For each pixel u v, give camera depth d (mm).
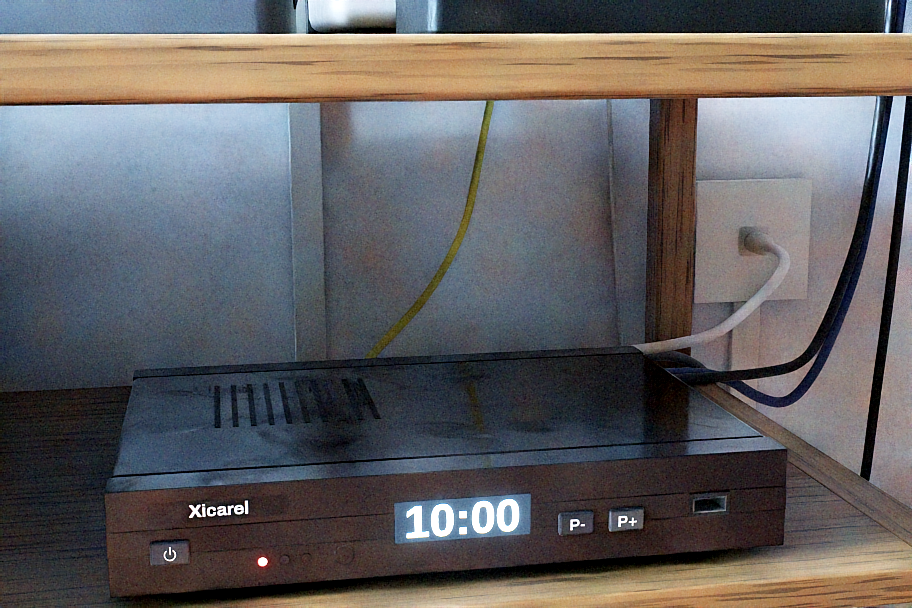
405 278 840
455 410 559
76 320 805
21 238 790
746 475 500
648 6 467
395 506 475
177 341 819
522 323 860
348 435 523
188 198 805
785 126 870
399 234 834
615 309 871
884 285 905
